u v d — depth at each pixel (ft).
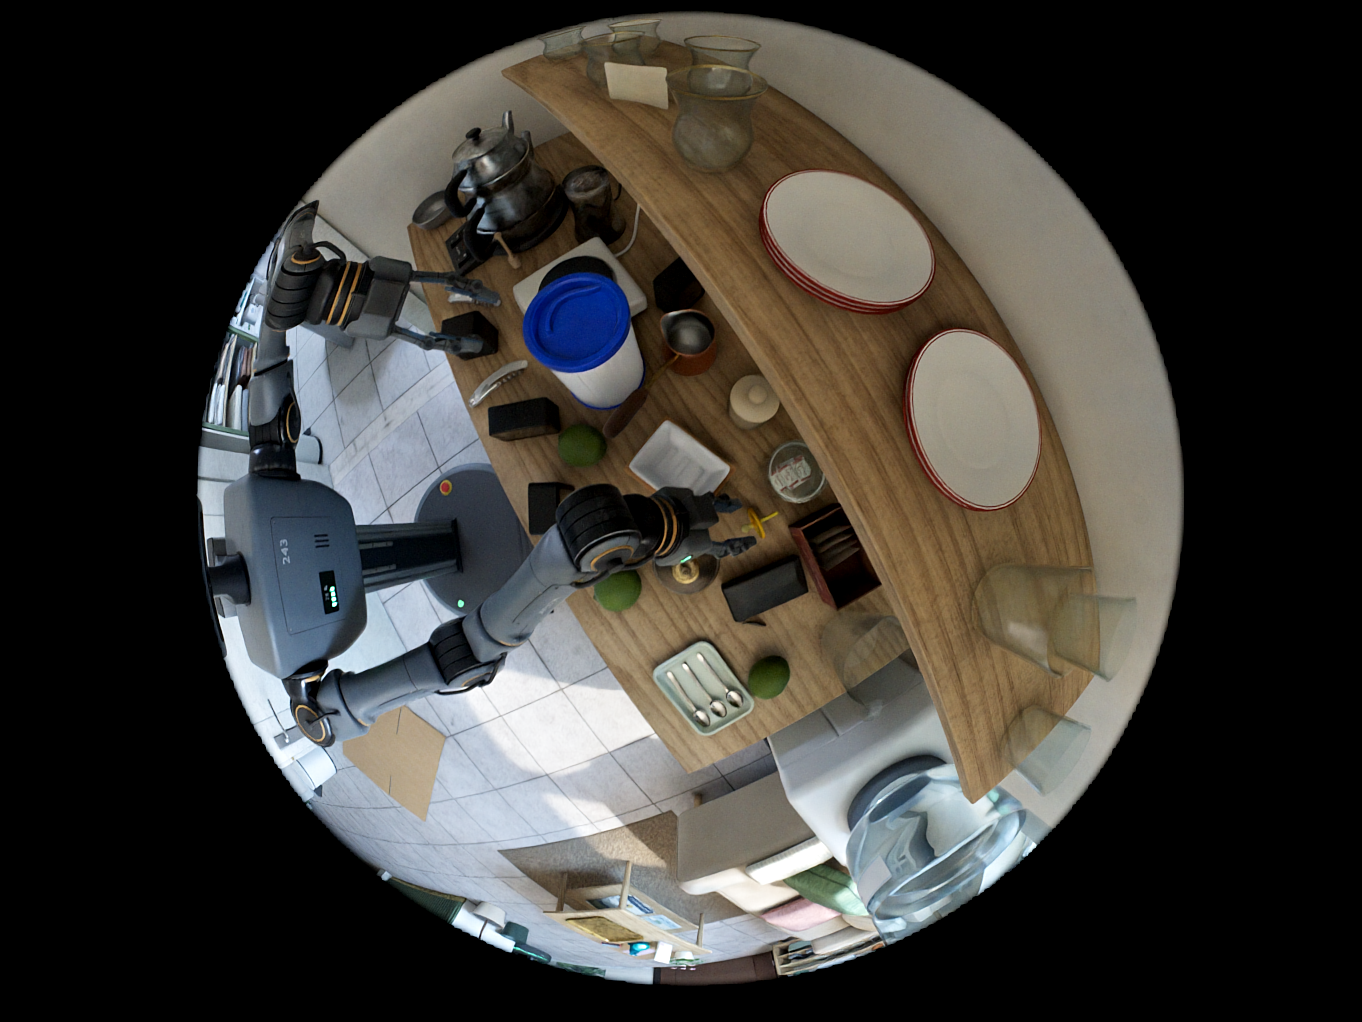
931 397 0.711
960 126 0.406
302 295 0.641
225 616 0.841
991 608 0.740
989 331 0.756
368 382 5.009
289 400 1.283
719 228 0.755
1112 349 0.441
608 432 1.659
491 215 1.771
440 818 4.823
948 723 0.744
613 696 4.937
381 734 4.841
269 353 1.031
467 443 5.000
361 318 0.870
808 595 2.112
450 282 1.094
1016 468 0.699
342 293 0.761
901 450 0.746
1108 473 0.608
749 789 4.268
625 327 1.383
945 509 0.744
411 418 5.001
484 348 2.026
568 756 4.905
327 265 0.687
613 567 1.253
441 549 3.788
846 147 0.767
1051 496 0.748
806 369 0.748
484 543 4.126
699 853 3.387
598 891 4.270
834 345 0.750
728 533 2.116
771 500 2.122
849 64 0.460
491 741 4.896
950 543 0.743
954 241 0.747
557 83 0.772
